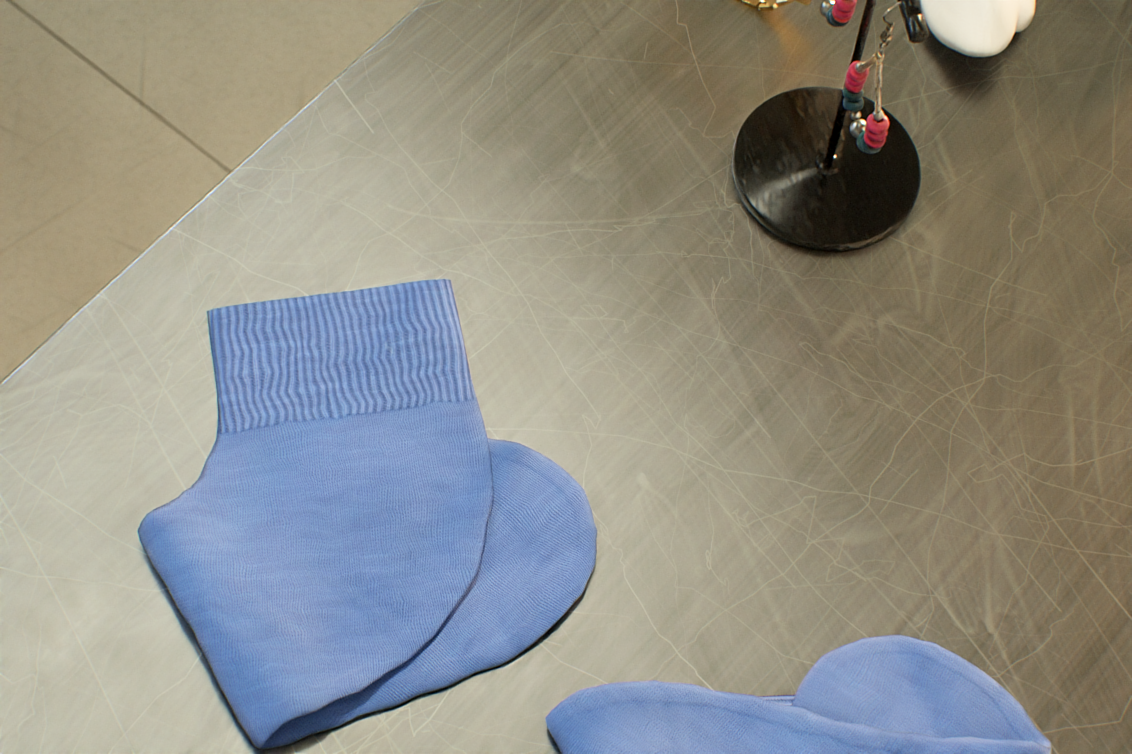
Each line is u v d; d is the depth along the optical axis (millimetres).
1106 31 810
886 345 748
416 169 767
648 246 759
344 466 713
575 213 763
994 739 674
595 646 696
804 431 732
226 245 750
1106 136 790
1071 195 778
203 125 1786
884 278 759
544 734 683
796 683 695
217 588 683
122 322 735
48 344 730
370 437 719
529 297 748
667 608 703
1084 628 708
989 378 745
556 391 733
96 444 716
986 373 746
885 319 752
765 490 722
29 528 702
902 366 745
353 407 724
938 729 685
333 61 1819
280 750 676
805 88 785
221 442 716
